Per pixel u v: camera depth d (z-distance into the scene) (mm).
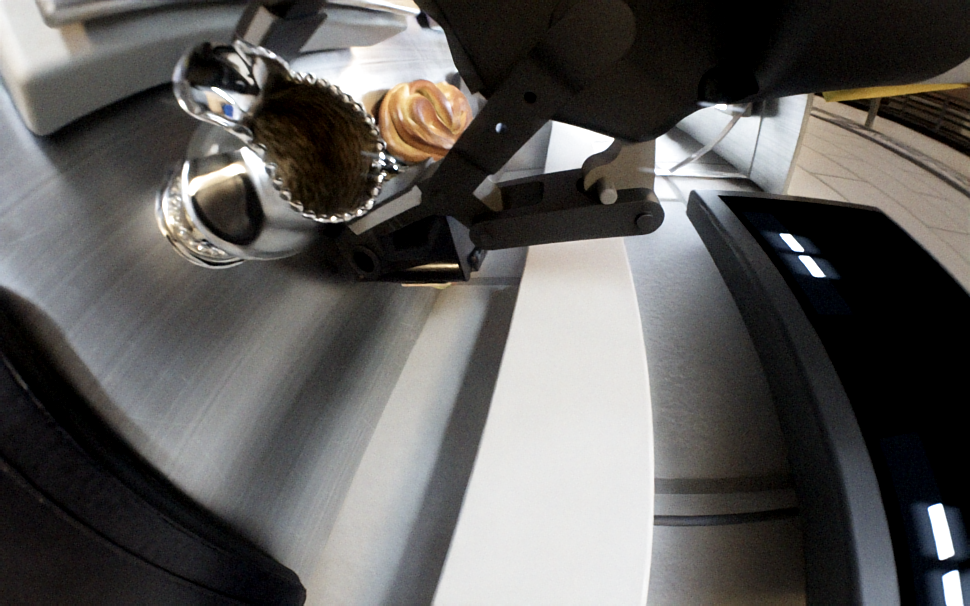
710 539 101
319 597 118
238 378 111
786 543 76
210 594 53
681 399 172
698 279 247
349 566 137
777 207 174
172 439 74
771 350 112
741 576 77
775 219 163
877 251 101
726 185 370
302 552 126
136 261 65
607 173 65
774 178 289
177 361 82
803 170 360
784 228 153
